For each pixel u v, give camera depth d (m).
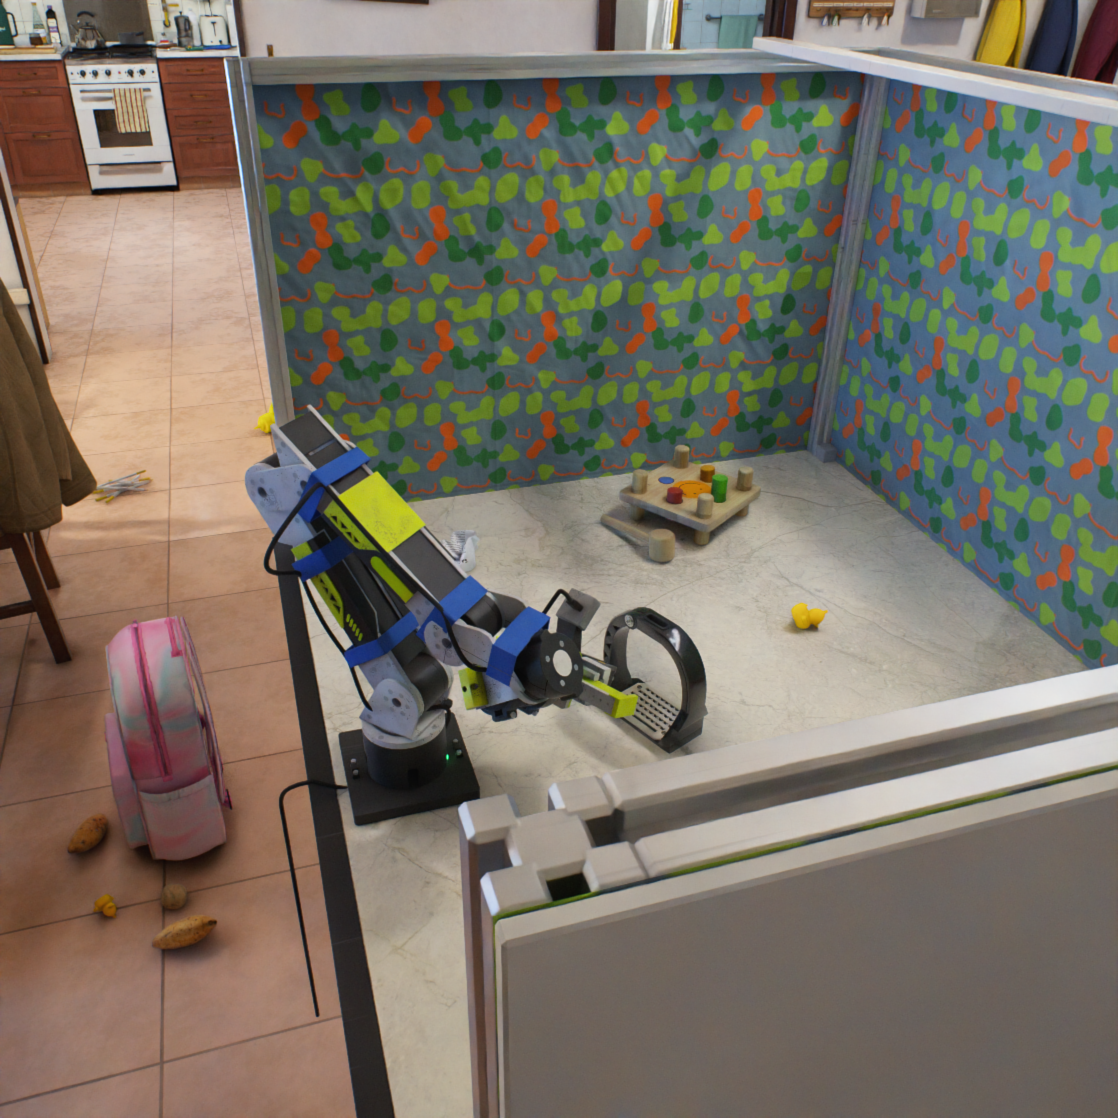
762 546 1.648
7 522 2.314
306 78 1.361
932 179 1.544
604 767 1.207
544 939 0.176
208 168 7.269
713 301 1.740
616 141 1.555
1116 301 1.253
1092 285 1.284
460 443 1.732
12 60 6.606
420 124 1.460
